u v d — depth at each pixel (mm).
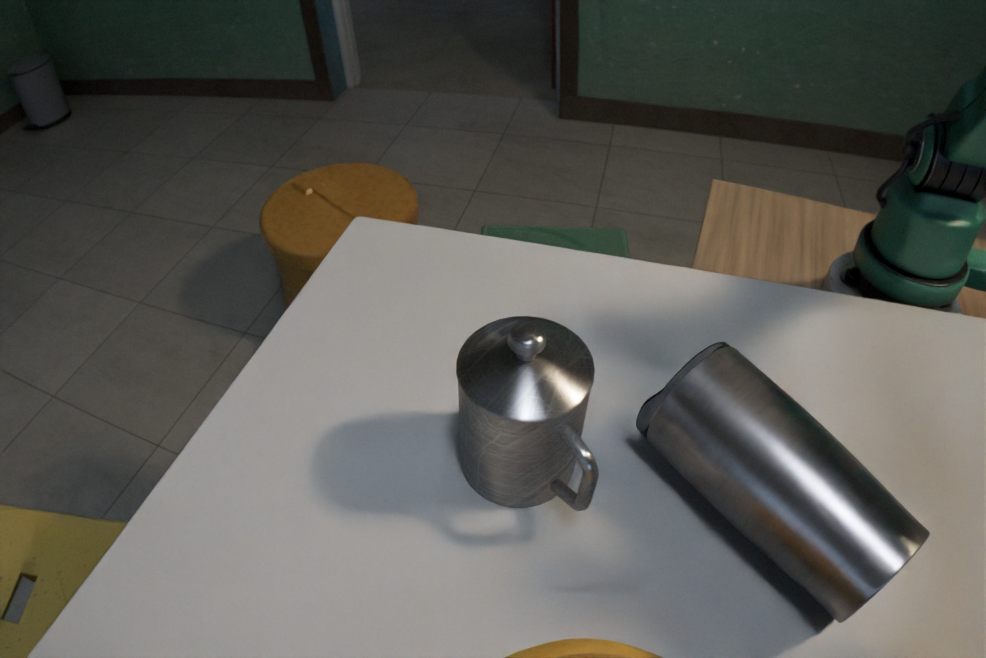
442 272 603
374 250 651
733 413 325
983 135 336
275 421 497
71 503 1327
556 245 1068
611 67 2087
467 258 613
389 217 1302
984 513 288
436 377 502
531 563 362
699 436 336
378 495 426
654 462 396
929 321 416
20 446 1489
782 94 1814
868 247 478
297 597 375
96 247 2182
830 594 258
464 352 383
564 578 348
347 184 1435
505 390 348
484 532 387
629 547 353
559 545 367
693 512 359
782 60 1752
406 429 467
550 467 366
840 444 294
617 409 439
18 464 1442
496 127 2332
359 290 606
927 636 250
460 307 561
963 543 280
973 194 383
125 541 428
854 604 244
